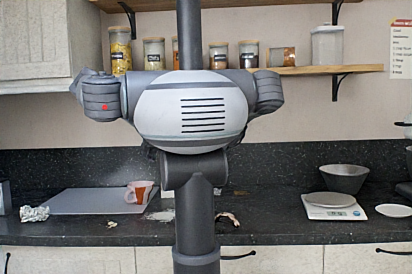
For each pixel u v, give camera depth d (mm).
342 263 1103
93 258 1151
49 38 1299
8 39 1309
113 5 1494
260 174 1675
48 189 1727
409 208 1219
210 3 1523
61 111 1713
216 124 676
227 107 684
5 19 1300
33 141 1740
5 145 1752
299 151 1651
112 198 1525
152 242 1111
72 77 1334
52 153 1725
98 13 1625
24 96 1715
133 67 1666
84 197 1557
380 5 1565
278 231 1104
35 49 1307
